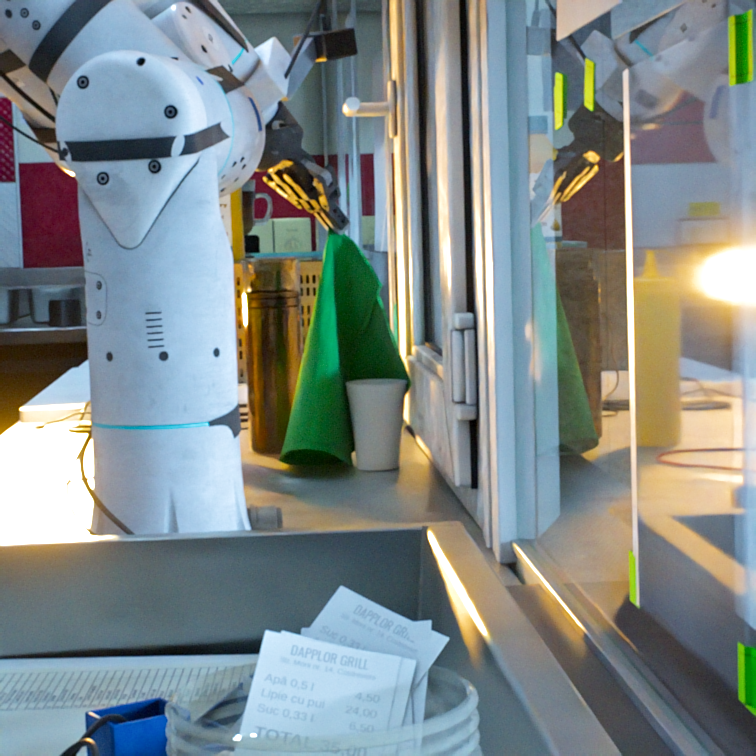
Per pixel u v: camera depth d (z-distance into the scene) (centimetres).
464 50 161.0
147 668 122.1
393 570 128.7
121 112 137.3
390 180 274.1
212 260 141.7
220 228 142.5
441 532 125.9
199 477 141.8
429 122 213.8
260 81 190.5
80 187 142.1
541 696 82.0
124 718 86.6
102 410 142.5
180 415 140.8
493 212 145.1
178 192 139.1
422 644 71.8
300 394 204.7
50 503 189.3
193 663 123.1
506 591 105.4
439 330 216.2
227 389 143.8
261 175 517.9
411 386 209.2
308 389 203.7
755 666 76.3
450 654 109.8
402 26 212.6
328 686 70.2
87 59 147.7
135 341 140.0
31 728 108.2
